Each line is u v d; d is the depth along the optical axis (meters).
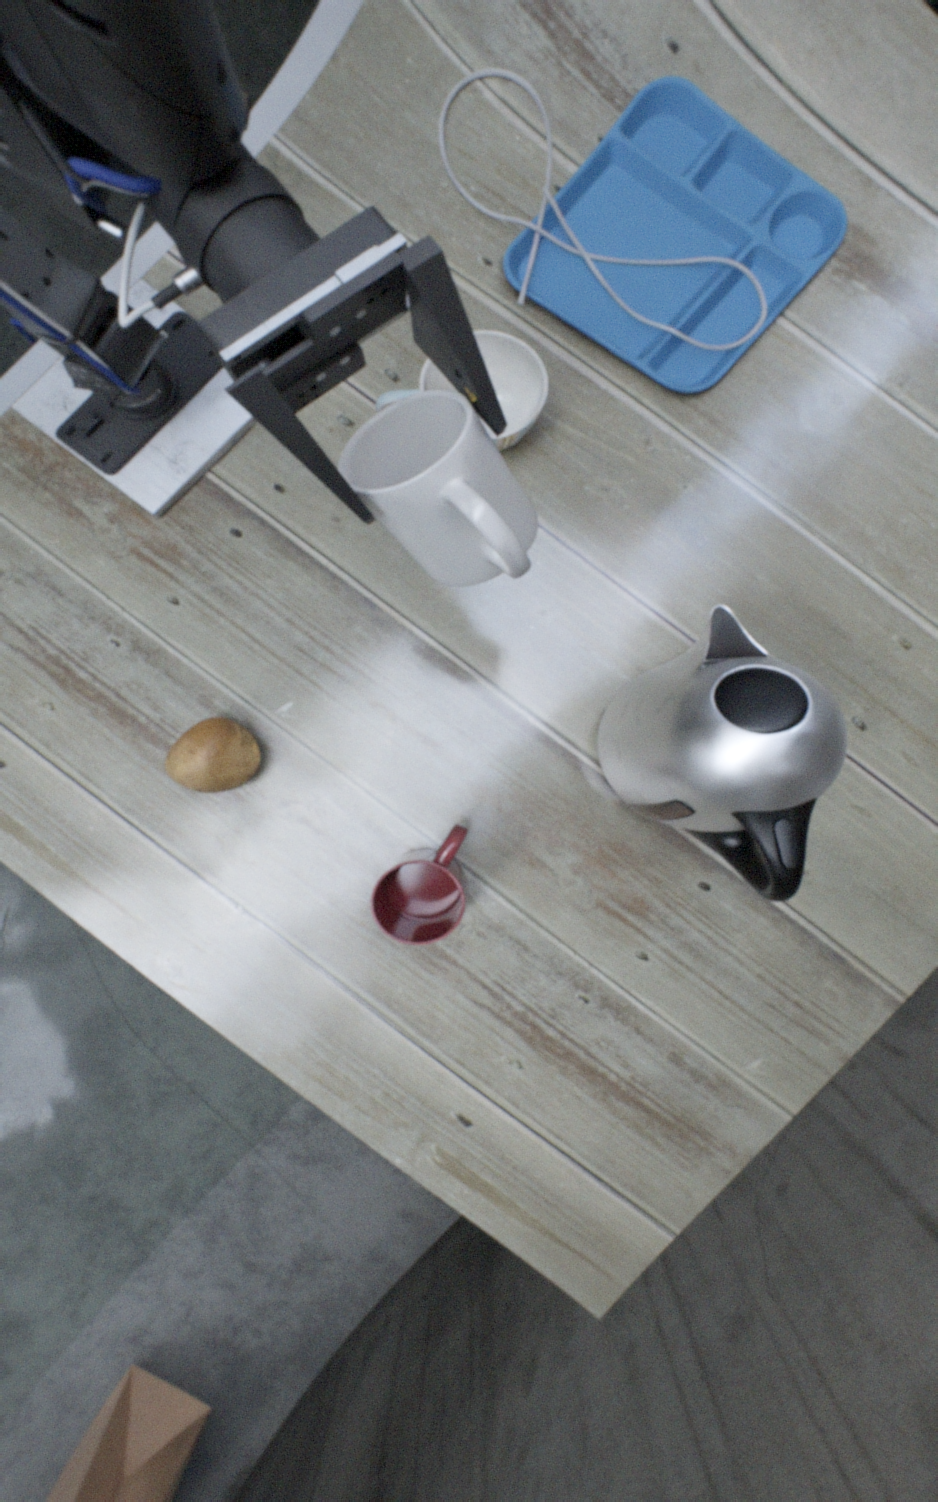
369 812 0.783
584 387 0.796
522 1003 0.777
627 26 0.807
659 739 0.583
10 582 0.790
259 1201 1.531
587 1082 0.774
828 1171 0.858
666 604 0.789
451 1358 1.179
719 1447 0.756
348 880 0.781
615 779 0.704
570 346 0.798
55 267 0.594
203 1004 0.777
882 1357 0.687
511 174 0.804
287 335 0.372
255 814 0.783
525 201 0.803
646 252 0.798
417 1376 1.223
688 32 0.807
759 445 0.794
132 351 0.654
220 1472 1.518
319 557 0.791
